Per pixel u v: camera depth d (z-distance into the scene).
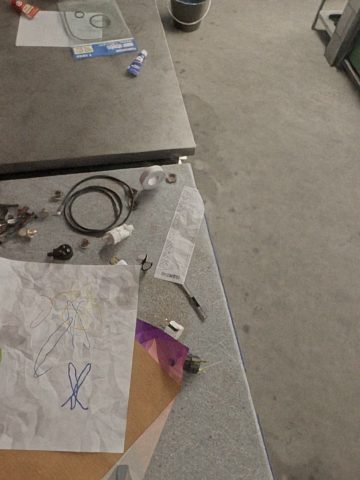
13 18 1.306
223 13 3.036
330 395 1.661
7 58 1.203
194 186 1.029
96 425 0.716
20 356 0.758
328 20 2.882
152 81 1.217
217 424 0.745
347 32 2.581
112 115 1.126
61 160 1.034
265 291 1.875
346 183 2.277
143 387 0.759
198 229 0.961
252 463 0.718
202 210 0.996
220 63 2.720
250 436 0.740
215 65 2.703
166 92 1.199
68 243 0.907
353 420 1.620
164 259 0.910
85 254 0.897
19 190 0.966
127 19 1.368
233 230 2.033
